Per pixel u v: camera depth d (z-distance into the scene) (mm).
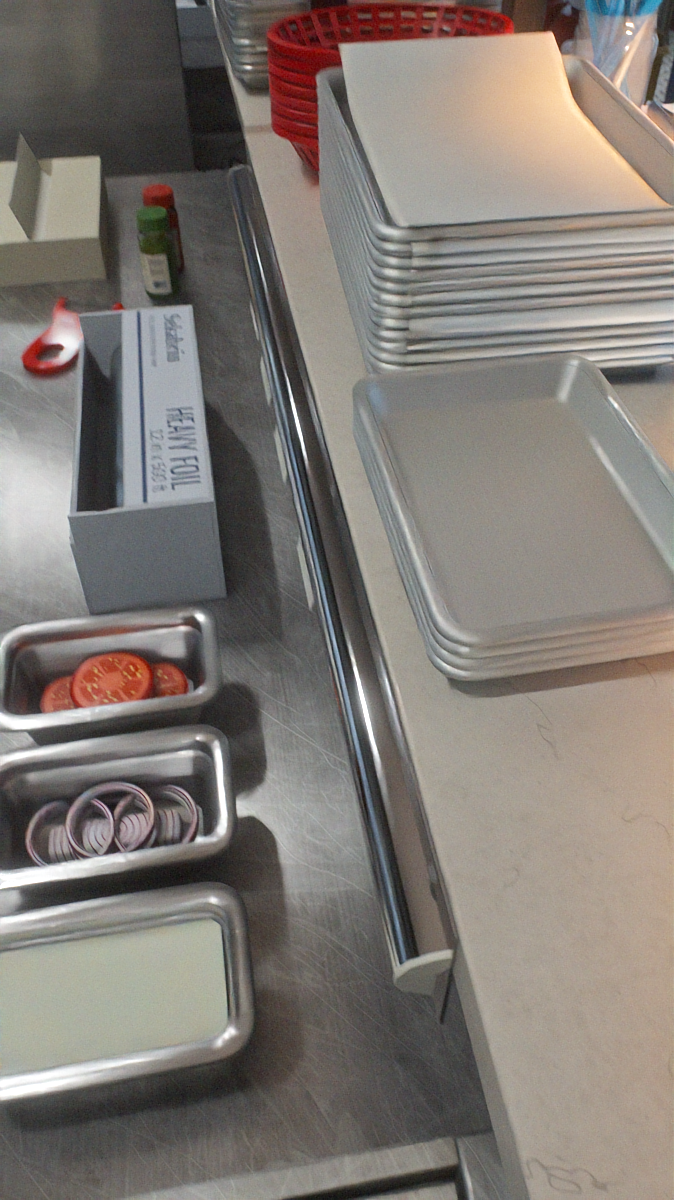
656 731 463
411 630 512
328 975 609
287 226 878
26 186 1328
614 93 751
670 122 992
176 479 793
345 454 626
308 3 993
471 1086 562
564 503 546
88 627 743
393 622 516
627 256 603
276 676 788
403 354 637
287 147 1018
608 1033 362
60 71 1560
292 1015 591
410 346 627
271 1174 399
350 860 667
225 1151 539
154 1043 534
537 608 486
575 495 551
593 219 586
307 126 895
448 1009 593
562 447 585
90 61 1557
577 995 372
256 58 1080
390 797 458
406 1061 572
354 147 713
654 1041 360
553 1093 347
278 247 847
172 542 798
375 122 766
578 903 399
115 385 961
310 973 610
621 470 560
